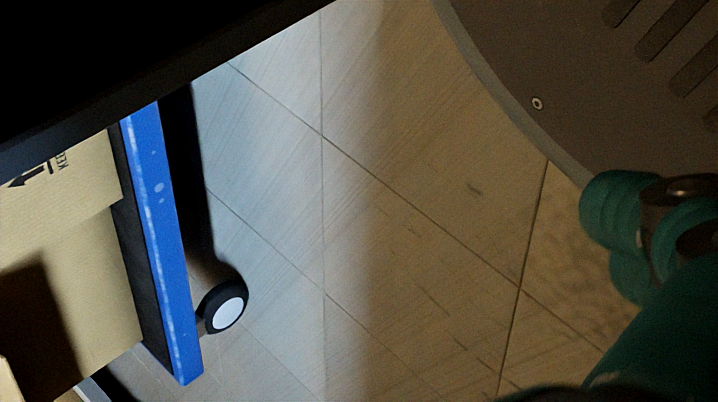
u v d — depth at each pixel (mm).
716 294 101
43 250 1348
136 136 1202
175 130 1531
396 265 1223
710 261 107
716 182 132
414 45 970
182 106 1463
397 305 1275
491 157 969
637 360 91
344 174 1204
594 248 923
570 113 522
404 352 1329
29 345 1434
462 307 1156
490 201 1007
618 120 499
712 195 128
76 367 1537
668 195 132
